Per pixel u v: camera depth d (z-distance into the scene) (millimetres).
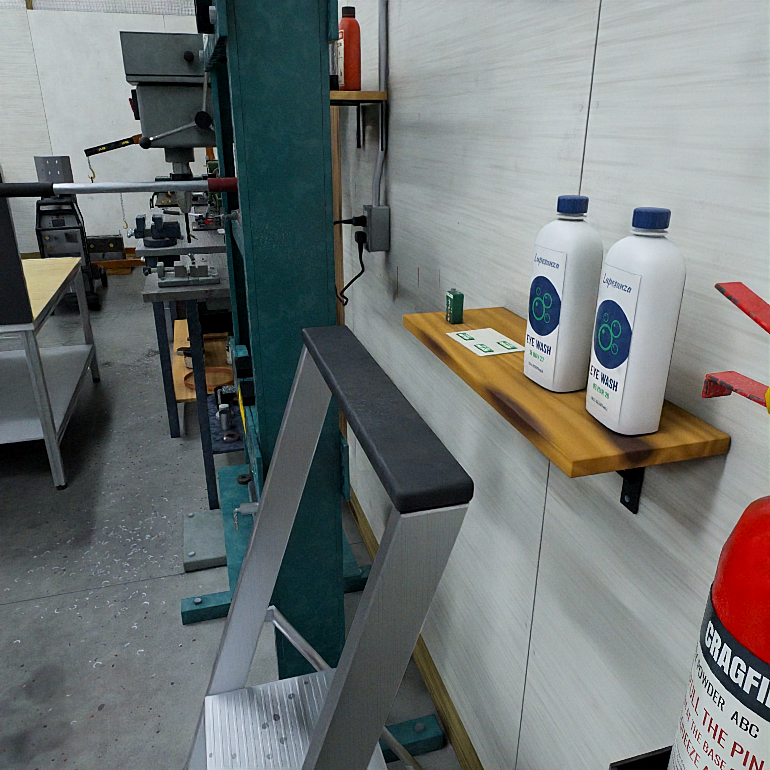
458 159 1137
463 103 1093
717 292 599
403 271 1510
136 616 1957
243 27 889
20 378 3157
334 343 846
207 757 974
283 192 983
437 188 1248
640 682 780
